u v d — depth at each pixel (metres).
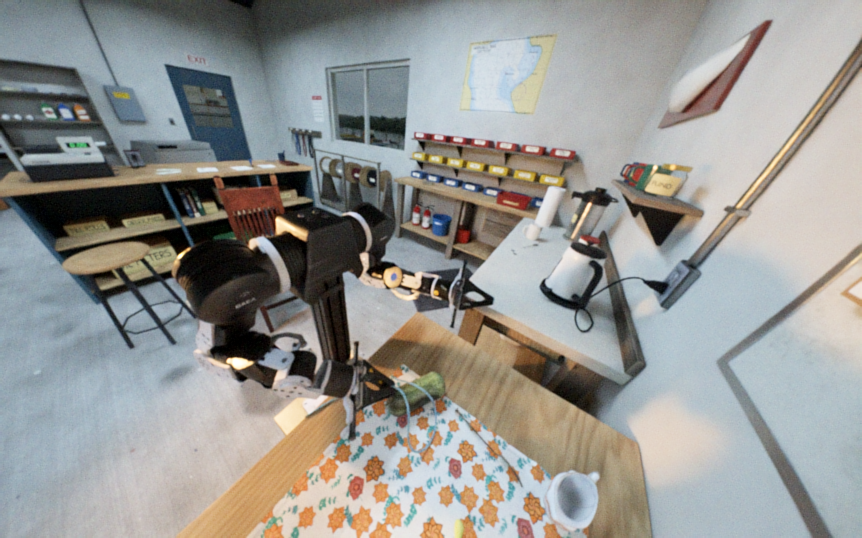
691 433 0.349
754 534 0.220
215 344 0.359
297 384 0.312
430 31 2.286
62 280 1.745
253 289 0.300
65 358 1.215
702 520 0.275
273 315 1.693
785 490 0.214
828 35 0.375
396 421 0.440
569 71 1.777
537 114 2.017
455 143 2.404
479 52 2.099
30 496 0.749
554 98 1.901
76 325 1.409
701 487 0.296
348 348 0.602
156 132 3.501
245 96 4.255
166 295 1.745
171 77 3.441
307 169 2.512
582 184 2.012
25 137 2.582
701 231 0.544
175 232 2.186
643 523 0.336
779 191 0.374
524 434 0.441
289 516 0.313
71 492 0.781
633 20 1.474
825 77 0.357
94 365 1.207
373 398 0.382
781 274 0.317
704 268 0.482
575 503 0.344
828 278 0.242
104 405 1.048
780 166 0.382
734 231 0.441
